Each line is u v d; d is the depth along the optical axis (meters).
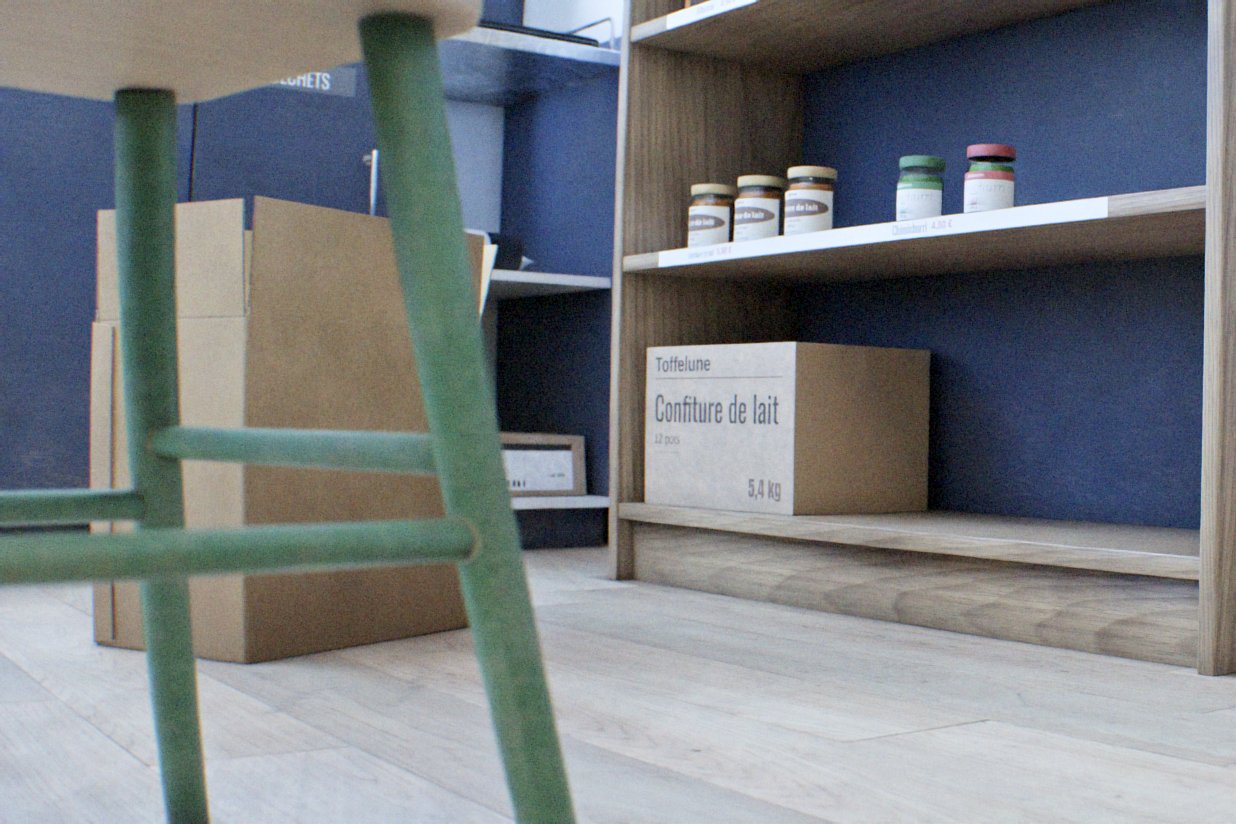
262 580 1.520
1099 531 2.006
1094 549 1.739
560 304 3.172
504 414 3.345
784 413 2.218
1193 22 2.079
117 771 1.020
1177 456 2.098
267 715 1.255
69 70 0.721
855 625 1.976
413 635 1.747
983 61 2.361
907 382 2.363
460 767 1.107
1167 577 1.700
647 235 2.465
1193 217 1.706
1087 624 1.782
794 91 2.658
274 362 1.532
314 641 1.592
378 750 1.148
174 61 0.715
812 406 2.228
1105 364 2.188
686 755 1.182
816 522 2.086
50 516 0.771
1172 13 2.104
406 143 0.644
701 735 1.260
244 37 0.674
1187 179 2.087
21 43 0.659
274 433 0.746
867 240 2.013
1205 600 1.626
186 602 0.843
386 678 1.467
